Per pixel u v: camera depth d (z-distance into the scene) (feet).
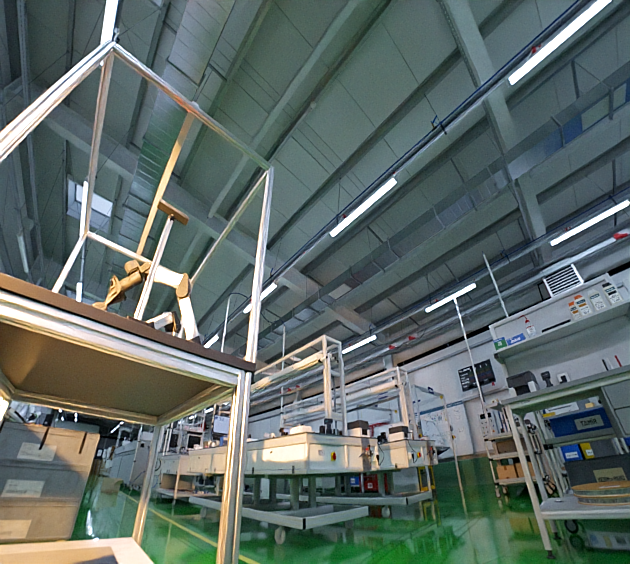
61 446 7.484
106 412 4.814
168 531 8.923
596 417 6.319
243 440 2.621
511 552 5.322
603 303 6.018
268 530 9.863
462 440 23.830
